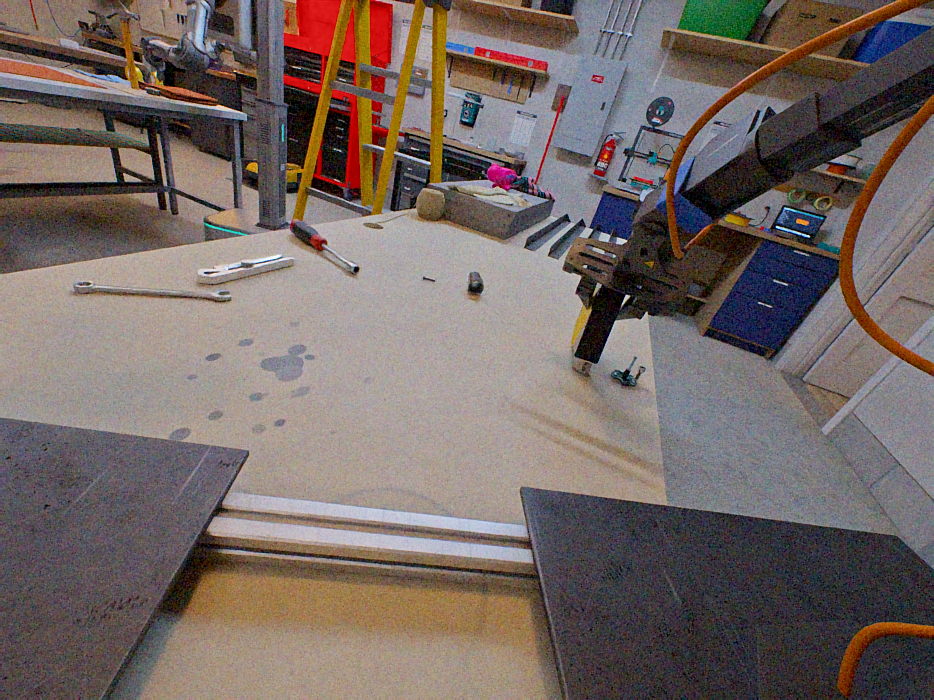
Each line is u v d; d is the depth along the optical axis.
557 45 3.363
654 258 0.389
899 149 0.204
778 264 2.838
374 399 0.401
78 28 5.004
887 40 2.418
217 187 3.587
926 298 2.445
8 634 0.162
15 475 0.217
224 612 0.216
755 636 0.233
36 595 0.175
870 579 0.303
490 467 0.358
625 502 0.311
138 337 0.396
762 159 0.265
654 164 3.129
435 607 0.244
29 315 0.385
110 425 0.300
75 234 2.150
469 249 0.983
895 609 0.284
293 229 0.743
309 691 0.196
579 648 0.210
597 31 3.217
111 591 0.183
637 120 3.343
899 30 2.382
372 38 3.917
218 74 4.076
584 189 3.716
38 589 0.177
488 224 1.164
